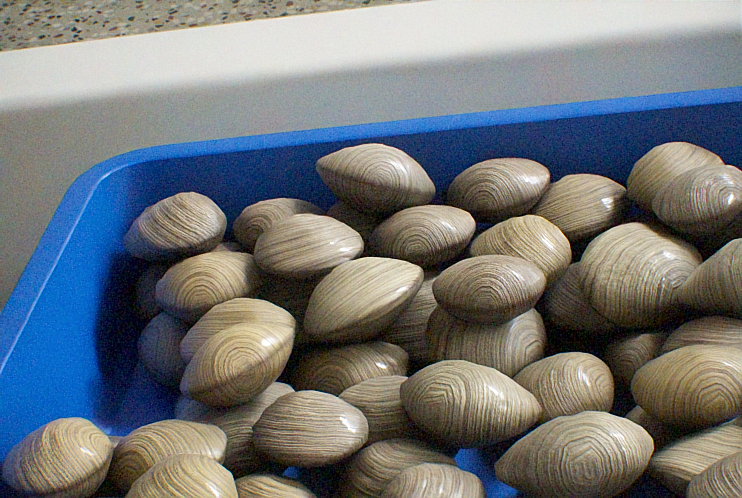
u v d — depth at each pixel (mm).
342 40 723
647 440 484
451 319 566
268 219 609
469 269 555
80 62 748
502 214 605
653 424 519
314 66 713
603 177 614
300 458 516
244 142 643
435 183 634
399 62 706
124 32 2752
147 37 755
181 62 732
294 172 640
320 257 581
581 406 531
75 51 757
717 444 489
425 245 588
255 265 594
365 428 523
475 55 701
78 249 610
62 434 516
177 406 574
